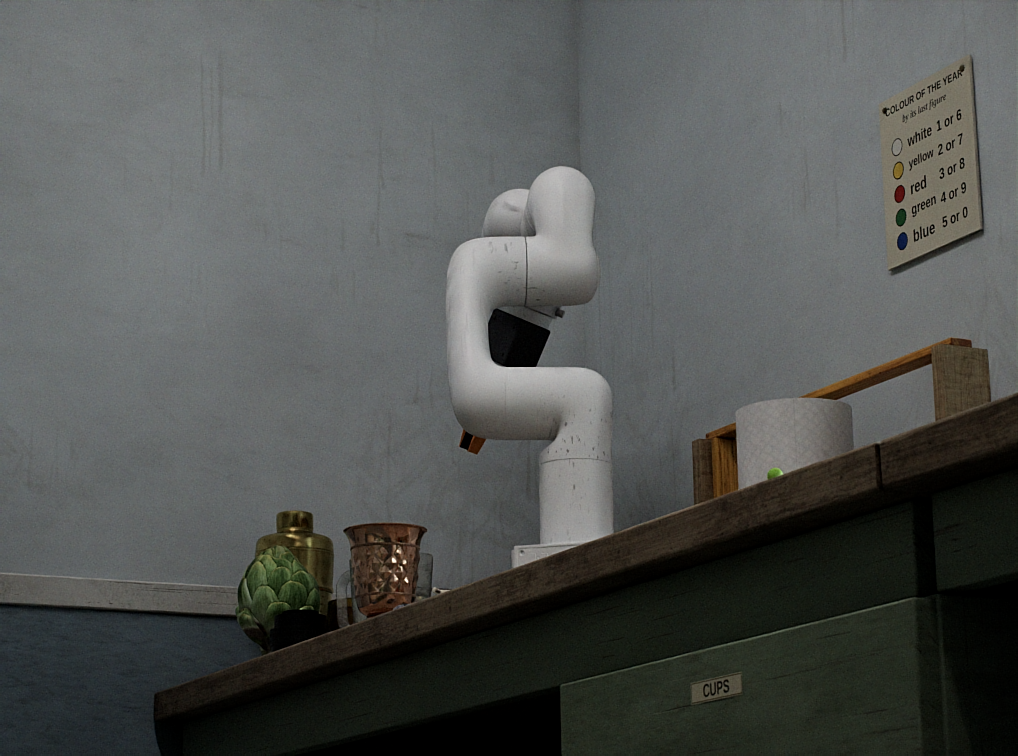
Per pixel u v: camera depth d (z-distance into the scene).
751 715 1.820
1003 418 1.568
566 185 2.806
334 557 3.180
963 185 2.663
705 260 3.153
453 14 3.453
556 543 2.567
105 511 3.052
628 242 3.343
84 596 3.008
